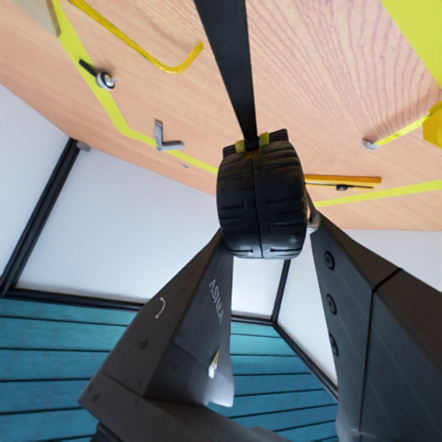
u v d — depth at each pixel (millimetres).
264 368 829
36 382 516
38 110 396
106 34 167
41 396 519
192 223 683
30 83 293
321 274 64
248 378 794
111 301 559
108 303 541
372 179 261
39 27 181
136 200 609
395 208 342
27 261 493
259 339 824
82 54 199
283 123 211
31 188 455
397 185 265
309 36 123
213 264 59
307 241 772
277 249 56
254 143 63
